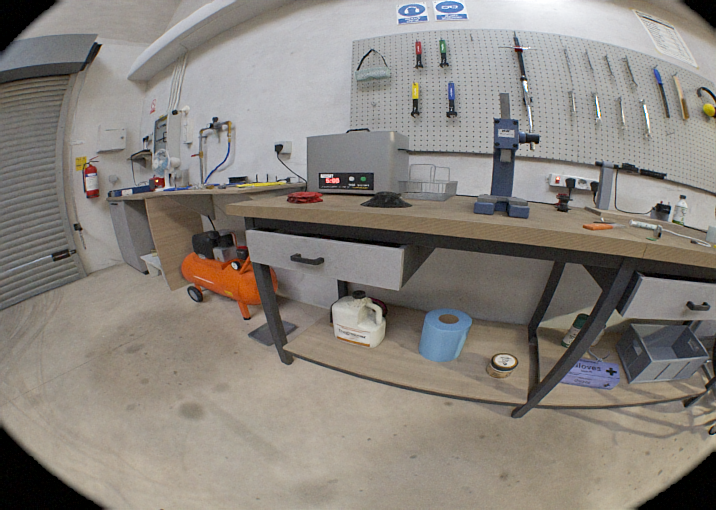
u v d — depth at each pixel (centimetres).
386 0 73.0
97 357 74.9
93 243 176.9
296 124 120.9
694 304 26.9
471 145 92.2
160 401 62.9
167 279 158.1
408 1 70.1
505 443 52.1
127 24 86.6
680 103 39.9
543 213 61.0
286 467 44.7
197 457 40.0
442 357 85.3
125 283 164.5
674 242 33.0
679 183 58.5
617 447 29.7
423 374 79.9
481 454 49.0
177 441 44.7
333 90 106.4
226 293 129.0
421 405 77.8
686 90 34.3
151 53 116.8
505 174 61.3
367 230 60.9
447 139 95.0
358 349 95.4
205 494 22.6
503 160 53.4
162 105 164.8
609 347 77.6
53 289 126.3
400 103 95.9
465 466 44.5
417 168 106.7
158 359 89.0
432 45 78.6
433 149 98.8
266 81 117.7
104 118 148.1
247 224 76.1
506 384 69.9
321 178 90.8
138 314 124.4
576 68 59.6
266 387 84.9
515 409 65.2
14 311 72.0
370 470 46.0
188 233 171.1
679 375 39.6
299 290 161.3
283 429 63.0
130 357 84.2
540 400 57.2
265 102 123.0
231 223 166.3
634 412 44.1
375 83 95.8
